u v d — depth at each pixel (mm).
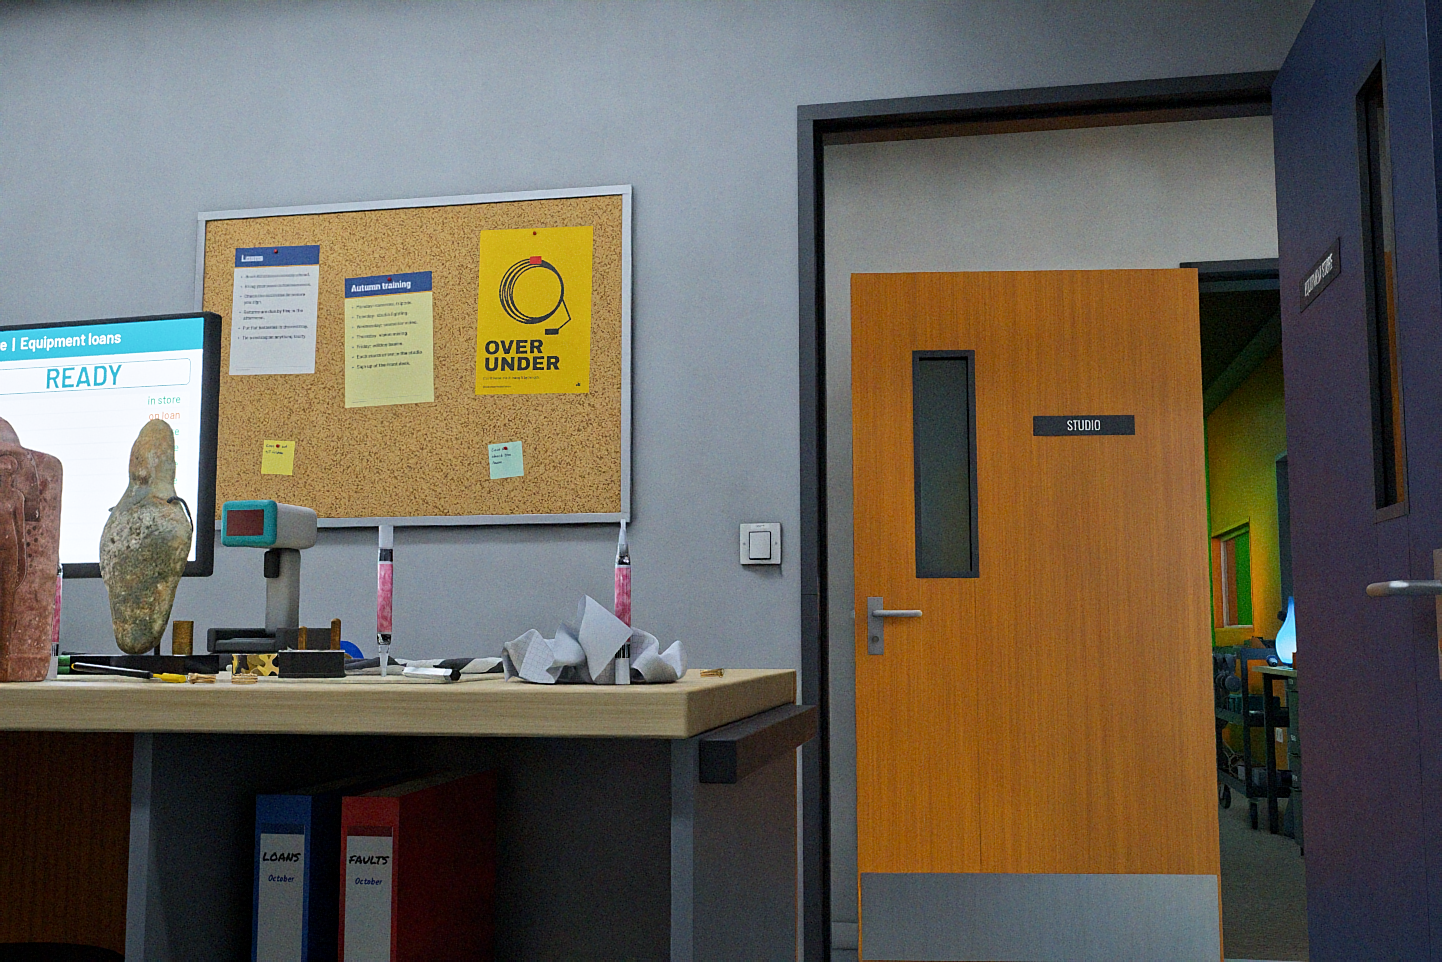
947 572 4141
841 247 4498
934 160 4469
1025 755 4077
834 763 4337
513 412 3047
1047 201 4387
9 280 3337
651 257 3038
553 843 1642
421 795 1305
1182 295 4192
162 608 1357
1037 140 4412
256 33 3278
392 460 3090
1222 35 2854
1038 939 4021
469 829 1435
